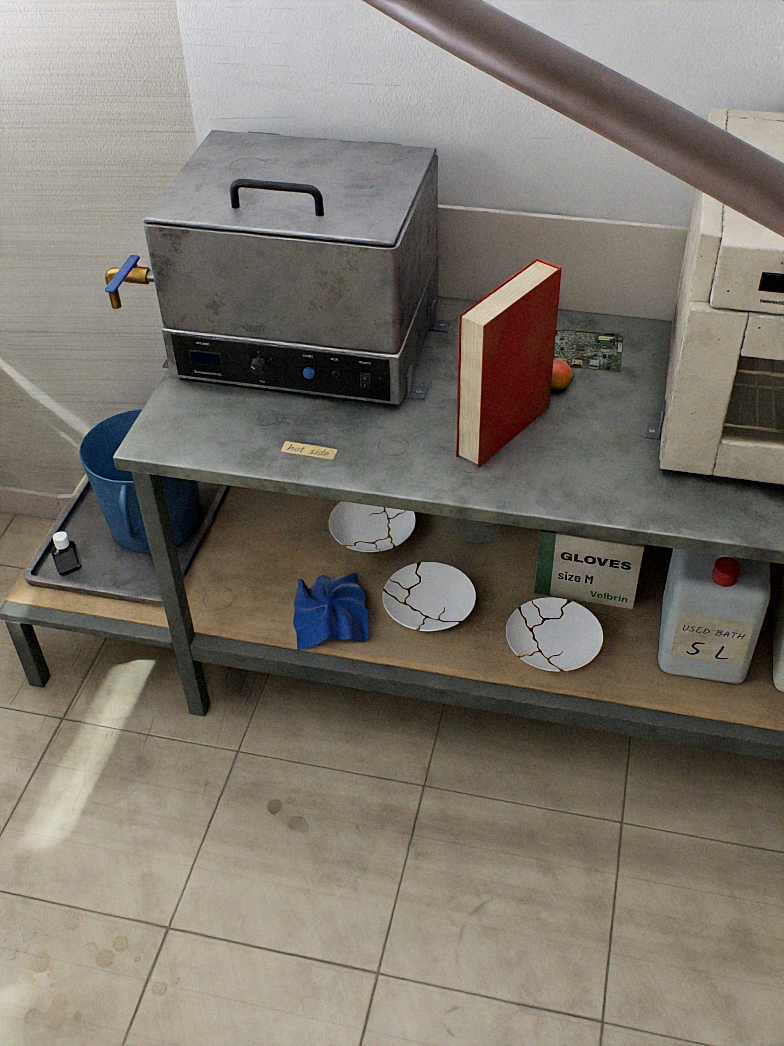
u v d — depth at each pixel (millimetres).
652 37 1557
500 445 1594
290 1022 1642
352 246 1494
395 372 1620
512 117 1678
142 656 2146
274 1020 1645
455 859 1824
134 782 1944
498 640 1894
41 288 2033
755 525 1479
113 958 1717
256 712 2045
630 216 1742
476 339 1437
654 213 1730
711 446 1493
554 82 115
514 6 1570
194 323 1643
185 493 2001
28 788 1940
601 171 1704
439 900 1774
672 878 1792
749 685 1814
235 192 1538
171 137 1822
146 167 1860
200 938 1738
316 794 1918
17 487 2398
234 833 1868
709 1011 1640
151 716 2044
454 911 1760
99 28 1708
